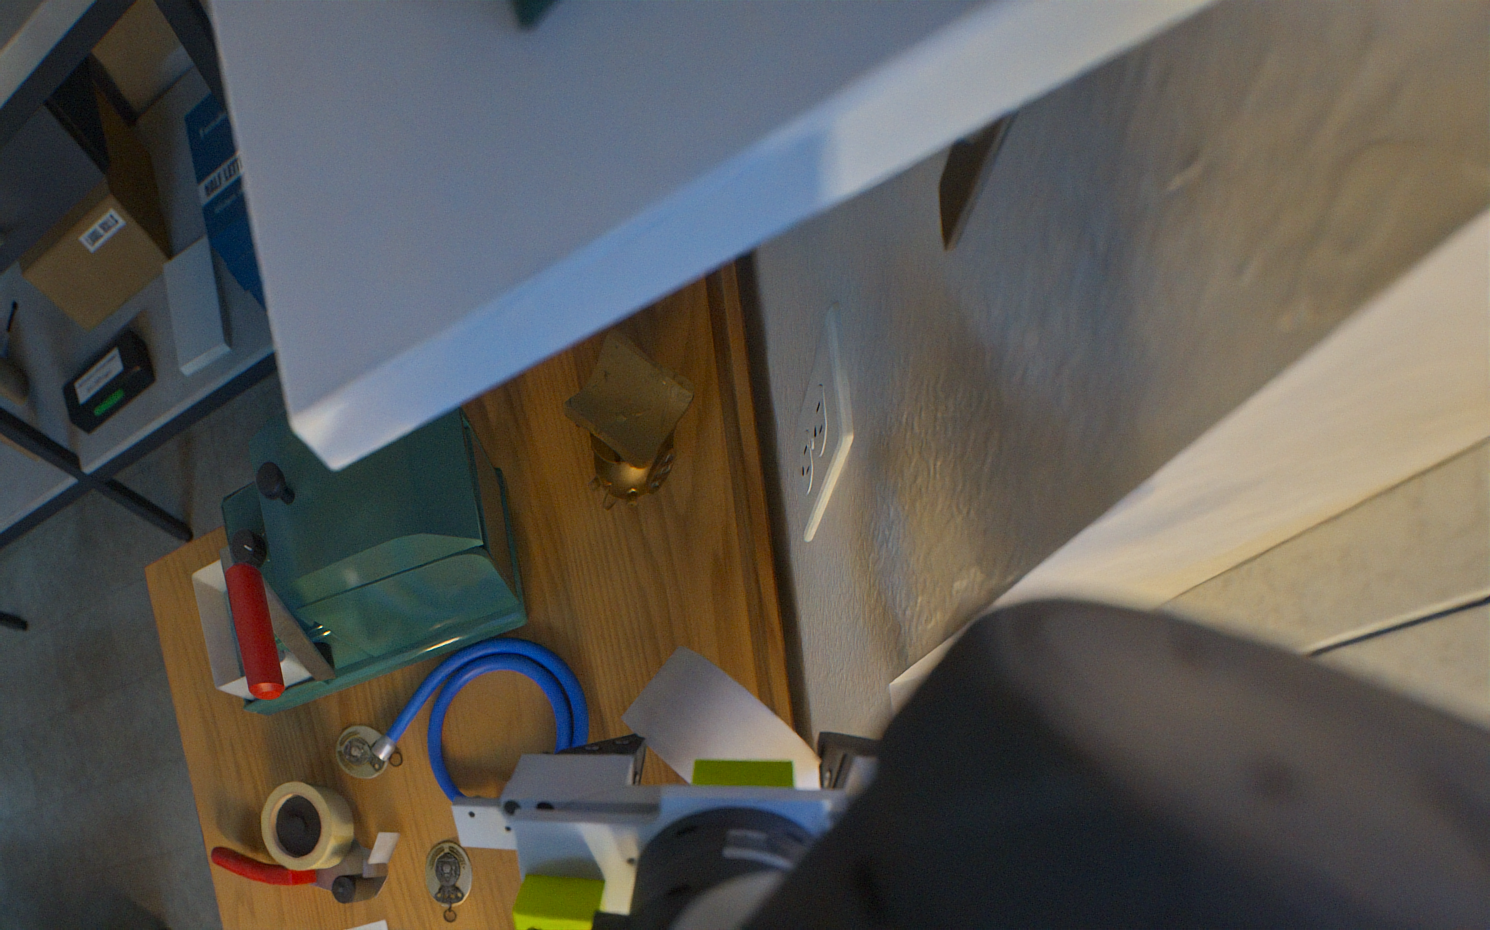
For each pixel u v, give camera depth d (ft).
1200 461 0.417
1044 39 0.288
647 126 0.330
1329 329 0.309
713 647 1.789
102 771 6.864
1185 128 0.368
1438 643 0.522
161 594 2.523
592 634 1.910
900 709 0.165
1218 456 0.414
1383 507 0.533
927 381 0.723
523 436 1.894
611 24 0.329
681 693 0.769
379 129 0.382
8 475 5.110
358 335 0.407
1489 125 0.244
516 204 0.359
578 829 0.592
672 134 0.326
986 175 0.556
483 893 2.190
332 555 1.469
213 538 2.383
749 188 0.331
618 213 0.341
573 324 0.394
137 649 6.388
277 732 2.414
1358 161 0.288
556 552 1.912
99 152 2.994
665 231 0.345
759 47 0.307
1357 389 0.362
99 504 6.272
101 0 2.453
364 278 0.400
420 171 0.377
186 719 2.578
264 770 2.467
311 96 0.394
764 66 0.308
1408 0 0.263
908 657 0.894
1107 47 0.296
